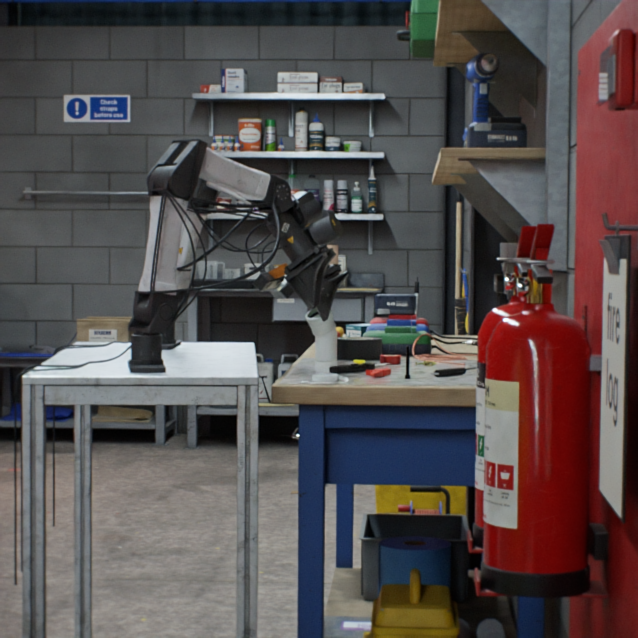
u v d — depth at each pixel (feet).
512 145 10.286
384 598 10.619
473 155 10.001
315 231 11.616
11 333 31.307
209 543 19.982
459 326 22.825
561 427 6.981
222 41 30.793
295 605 16.629
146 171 30.999
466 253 28.586
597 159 7.688
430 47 13.887
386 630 10.312
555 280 10.559
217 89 30.493
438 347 12.695
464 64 14.562
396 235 30.773
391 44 30.605
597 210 7.666
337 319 28.730
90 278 31.163
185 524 21.300
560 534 7.005
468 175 12.448
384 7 31.356
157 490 24.160
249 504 9.810
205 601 16.782
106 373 9.909
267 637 15.283
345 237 30.833
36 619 9.750
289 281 10.842
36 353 30.306
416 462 10.173
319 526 10.037
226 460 27.492
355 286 30.797
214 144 30.157
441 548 12.896
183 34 30.830
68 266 31.178
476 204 14.639
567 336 7.004
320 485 10.024
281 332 30.993
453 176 13.005
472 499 15.882
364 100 30.260
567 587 7.021
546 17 10.188
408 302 14.592
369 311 28.663
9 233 31.215
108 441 29.947
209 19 31.546
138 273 31.103
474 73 11.859
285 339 30.995
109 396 9.715
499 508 7.074
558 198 9.722
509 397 7.015
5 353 29.897
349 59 30.666
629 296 5.840
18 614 16.142
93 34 30.933
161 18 31.596
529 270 7.149
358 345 11.877
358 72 30.668
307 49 30.704
